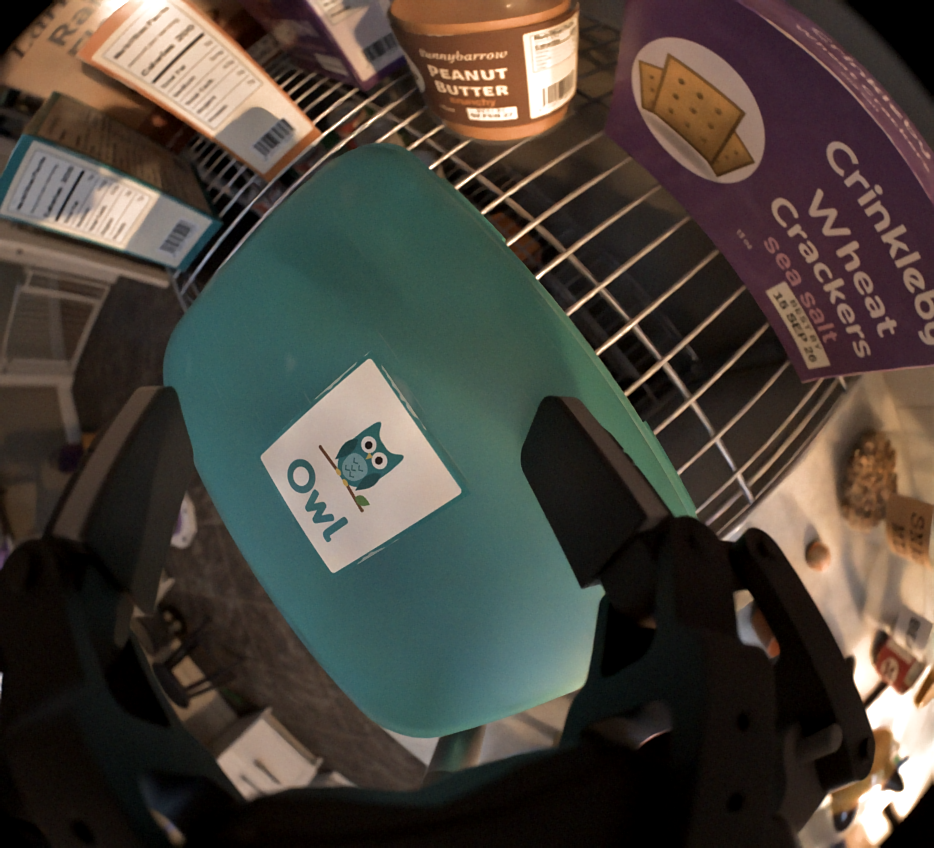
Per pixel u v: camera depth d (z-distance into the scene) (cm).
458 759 13.1
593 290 16.6
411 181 9.8
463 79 11.4
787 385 29.0
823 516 19.2
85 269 135.2
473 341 9.6
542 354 9.3
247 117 14.1
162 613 163.8
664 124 10.9
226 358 11.6
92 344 174.4
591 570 6.1
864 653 16.6
